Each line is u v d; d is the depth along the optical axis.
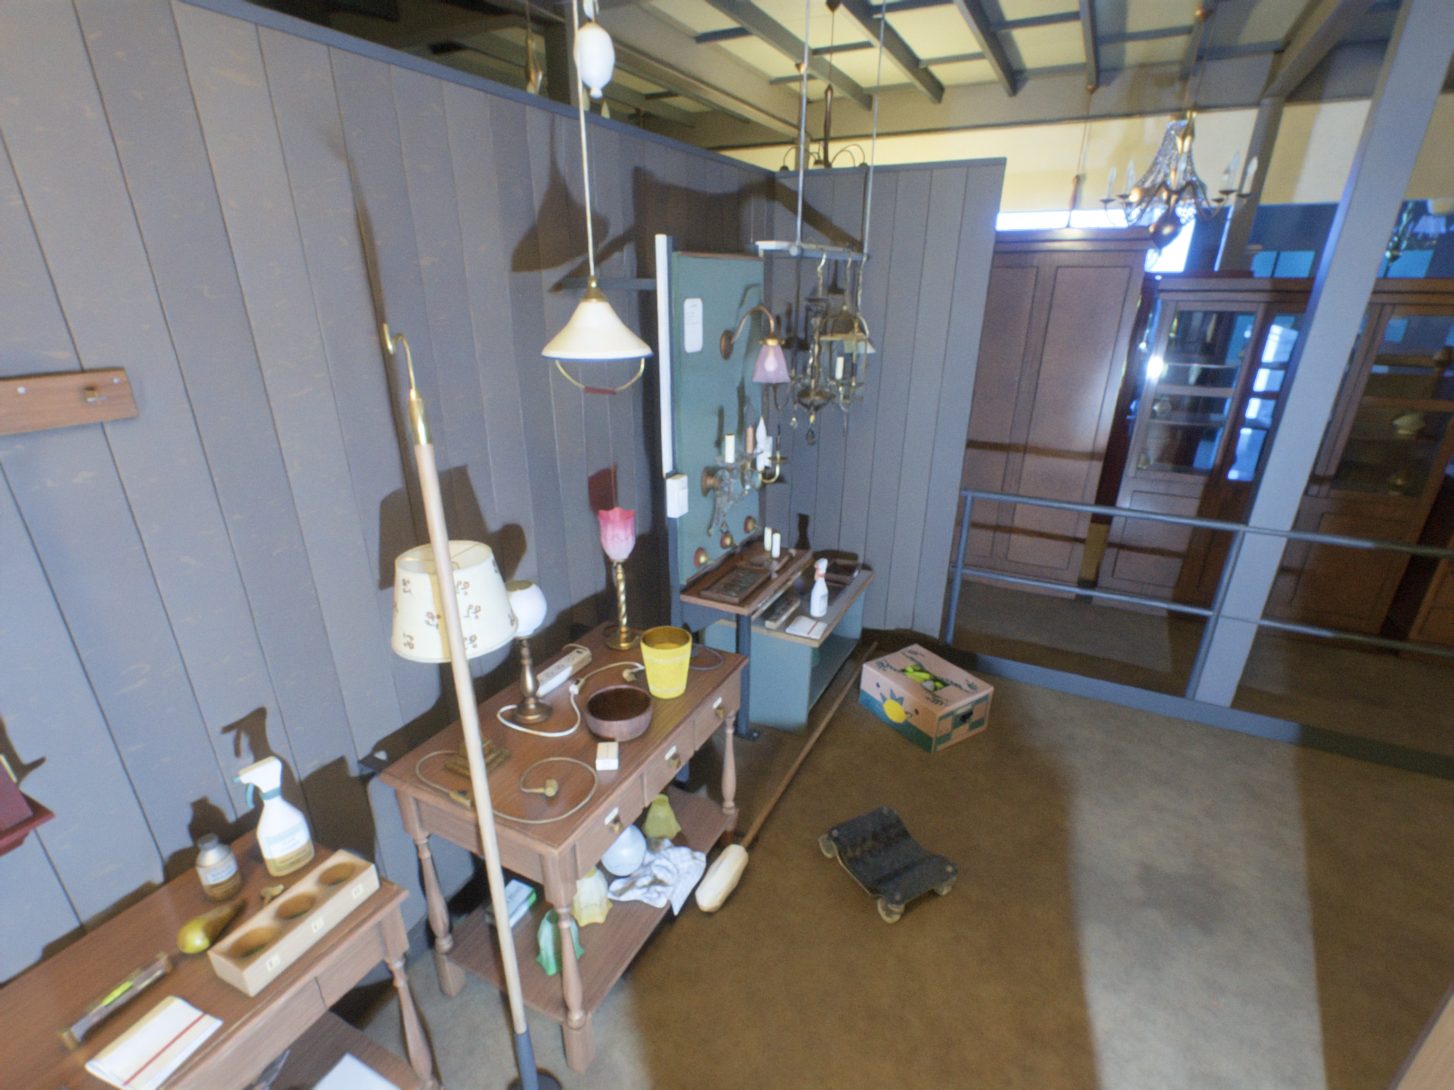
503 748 1.849
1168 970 2.153
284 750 1.657
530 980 1.926
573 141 2.135
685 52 4.652
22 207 1.098
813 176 3.292
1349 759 3.106
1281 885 2.458
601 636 2.428
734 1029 1.979
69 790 1.293
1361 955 2.204
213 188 1.322
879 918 2.324
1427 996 2.078
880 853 2.476
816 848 2.609
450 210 1.793
